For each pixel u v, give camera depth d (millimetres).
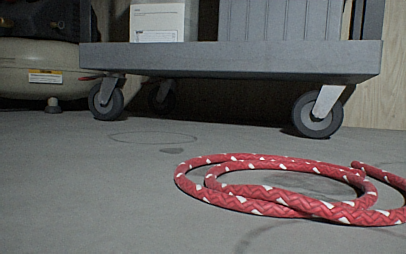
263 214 226
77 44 1075
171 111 1095
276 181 325
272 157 400
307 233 205
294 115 659
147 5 791
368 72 568
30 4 934
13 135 539
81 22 766
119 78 826
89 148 455
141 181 304
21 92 930
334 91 622
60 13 987
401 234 210
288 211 222
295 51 606
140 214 224
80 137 549
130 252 171
